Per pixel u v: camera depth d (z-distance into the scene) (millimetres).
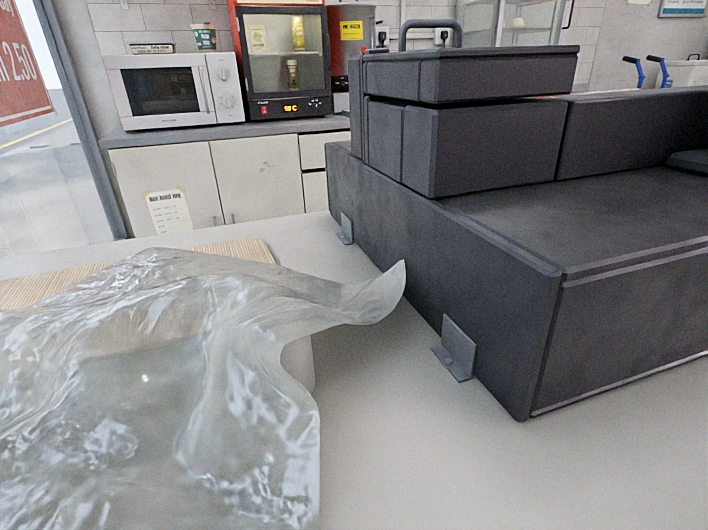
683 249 214
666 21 2628
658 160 351
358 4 1708
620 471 209
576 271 192
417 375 278
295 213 1775
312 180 1739
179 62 1488
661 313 235
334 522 191
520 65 266
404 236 336
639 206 265
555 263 197
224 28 1817
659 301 228
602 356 233
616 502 195
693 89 340
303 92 1690
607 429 233
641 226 234
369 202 402
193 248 475
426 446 226
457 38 355
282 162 1660
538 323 201
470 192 298
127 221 2030
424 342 310
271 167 1653
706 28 2766
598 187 306
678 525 184
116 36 1699
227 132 1538
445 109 265
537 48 265
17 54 1230
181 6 1731
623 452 219
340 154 466
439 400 257
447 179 285
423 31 2122
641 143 335
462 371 277
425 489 204
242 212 1692
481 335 252
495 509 194
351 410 252
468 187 294
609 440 226
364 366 288
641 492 199
